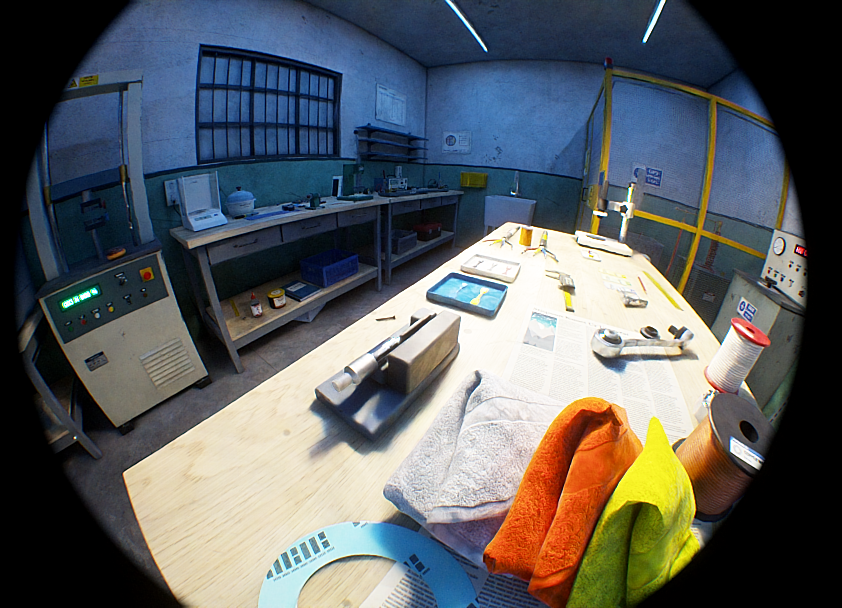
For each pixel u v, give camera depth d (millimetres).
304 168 2018
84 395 710
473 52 2392
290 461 175
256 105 1506
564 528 80
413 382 237
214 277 1572
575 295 489
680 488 73
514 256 722
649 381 242
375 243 2217
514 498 116
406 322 393
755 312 618
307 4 1321
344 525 129
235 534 104
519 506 100
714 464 80
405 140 3125
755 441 61
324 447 194
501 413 150
